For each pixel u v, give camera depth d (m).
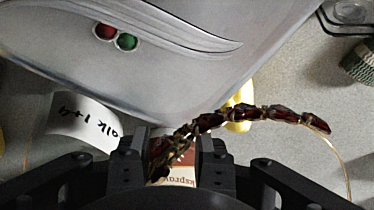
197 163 0.216
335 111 0.569
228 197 0.106
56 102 0.474
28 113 0.539
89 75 0.348
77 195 0.186
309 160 0.630
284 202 0.173
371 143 0.614
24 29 0.319
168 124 0.400
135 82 0.356
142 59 0.341
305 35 0.489
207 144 0.213
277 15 0.330
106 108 0.506
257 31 0.336
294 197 0.168
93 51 0.333
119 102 0.375
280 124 0.579
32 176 0.168
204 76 0.359
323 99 0.554
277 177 0.178
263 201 0.189
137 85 0.358
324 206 0.156
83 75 0.348
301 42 0.495
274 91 0.540
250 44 0.343
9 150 0.579
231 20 0.326
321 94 0.548
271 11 0.326
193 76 0.357
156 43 0.330
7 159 0.590
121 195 0.103
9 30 0.320
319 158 0.628
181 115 0.393
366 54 0.488
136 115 0.390
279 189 0.175
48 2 0.304
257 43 0.343
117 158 0.189
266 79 0.527
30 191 0.158
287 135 0.593
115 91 0.362
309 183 0.174
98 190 0.189
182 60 0.345
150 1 0.309
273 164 0.191
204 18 0.322
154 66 0.346
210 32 0.330
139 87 0.360
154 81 0.357
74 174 0.178
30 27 0.318
